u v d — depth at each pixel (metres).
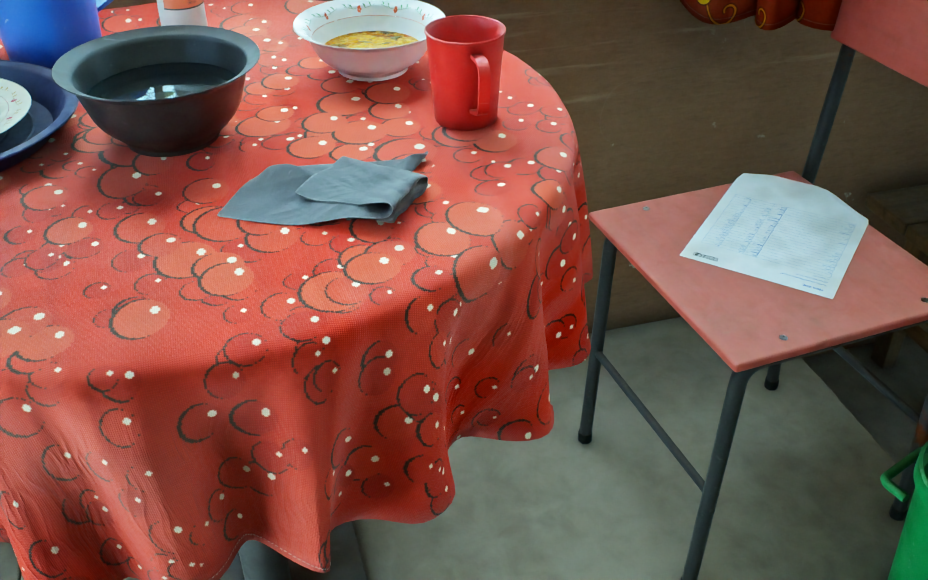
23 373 0.644
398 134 0.953
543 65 1.566
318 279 0.741
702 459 1.639
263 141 0.940
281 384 0.677
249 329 0.684
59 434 0.660
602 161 1.706
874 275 1.290
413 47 1.027
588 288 1.866
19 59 1.084
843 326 1.197
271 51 1.136
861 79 1.768
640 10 1.560
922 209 1.841
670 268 1.303
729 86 1.693
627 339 1.912
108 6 1.324
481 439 1.678
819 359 2.160
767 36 1.657
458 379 0.821
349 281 0.736
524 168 0.884
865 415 2.008
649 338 1.915
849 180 1.901
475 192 0.852
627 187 1.755
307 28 1.064
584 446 1.664
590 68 1.594
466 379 0.826
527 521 1.526
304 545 0.754
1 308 0.711
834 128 1.815
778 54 1.685
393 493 0.793
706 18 1.427
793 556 1.469
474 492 1.576
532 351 0.837
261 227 0.807
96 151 0.922
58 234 0.797
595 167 1.709
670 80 1.651
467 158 0.910
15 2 1.038
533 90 1.030
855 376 2.111
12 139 0.936
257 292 0.728
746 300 1.242
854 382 2.094
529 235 0.805
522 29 1.520
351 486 0.786
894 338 2.082
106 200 0.844
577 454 1.648
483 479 1.600
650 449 1.658
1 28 1.065
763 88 1.717
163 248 0.780
